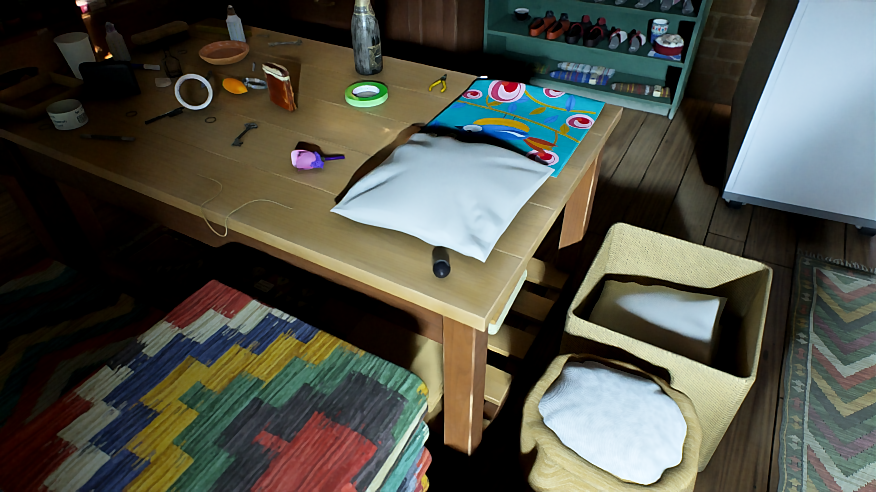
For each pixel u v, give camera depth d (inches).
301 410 34.69
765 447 64.90
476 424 51.56
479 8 131.33
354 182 52.46
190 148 57.54
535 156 55.14
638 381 50.82
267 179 53.07
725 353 72.81
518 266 43.40
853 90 77.80
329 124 60.93
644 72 131.45
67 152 57.23
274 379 36.50
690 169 107.94
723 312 69.82
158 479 31.65
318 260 45.57
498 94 64.86
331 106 64.10
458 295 41.15
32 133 60.21
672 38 117.69
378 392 35.43
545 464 48.58
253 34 81.21
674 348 59.54
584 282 61.96
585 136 58.06
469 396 47.15
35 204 70.70
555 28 130.96
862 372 72.25
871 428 66.41
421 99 65.06
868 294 82.37
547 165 53.81
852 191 85.61
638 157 111.49
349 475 31.60
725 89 125.38
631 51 119.78
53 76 68.36
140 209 59.46
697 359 58.44
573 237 72.38
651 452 45.89
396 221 44.58
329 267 45.37
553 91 62.86
